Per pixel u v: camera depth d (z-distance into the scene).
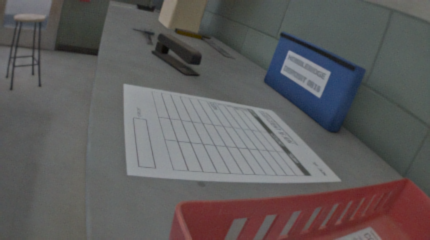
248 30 1.040
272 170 0.306
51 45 3.061
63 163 1.408
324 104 0.524
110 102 0.330
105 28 0.761
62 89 2.221
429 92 0.392
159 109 0.358
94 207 0.174
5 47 2.678
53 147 1.492
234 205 0.142
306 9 0.744
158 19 1.324
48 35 2.974
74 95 2.201
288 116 0.515
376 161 0.457
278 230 0.174
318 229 0.201
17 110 1.657
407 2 0.428
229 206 0.141
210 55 0.824
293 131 0.448
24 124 1.556
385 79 0.497
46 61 2.691
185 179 0.242
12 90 1.866
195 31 1.175
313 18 0.717
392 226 0.254
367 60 0.545
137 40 0.717
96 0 3.031
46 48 3.047
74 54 3.202
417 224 0.230
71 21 3.032
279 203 0.158
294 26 0.793
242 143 0.345
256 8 1.000
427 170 0.381
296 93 0.600
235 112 0.438
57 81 2.331
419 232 0.223
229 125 0.384
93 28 3.208
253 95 0.566
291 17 0.808
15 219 0.914
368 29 0.540
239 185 0.261
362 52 0.558
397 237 0.235
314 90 0.550
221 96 0.491
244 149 0.332
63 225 1.035
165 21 1.180
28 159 1.296
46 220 1.010
